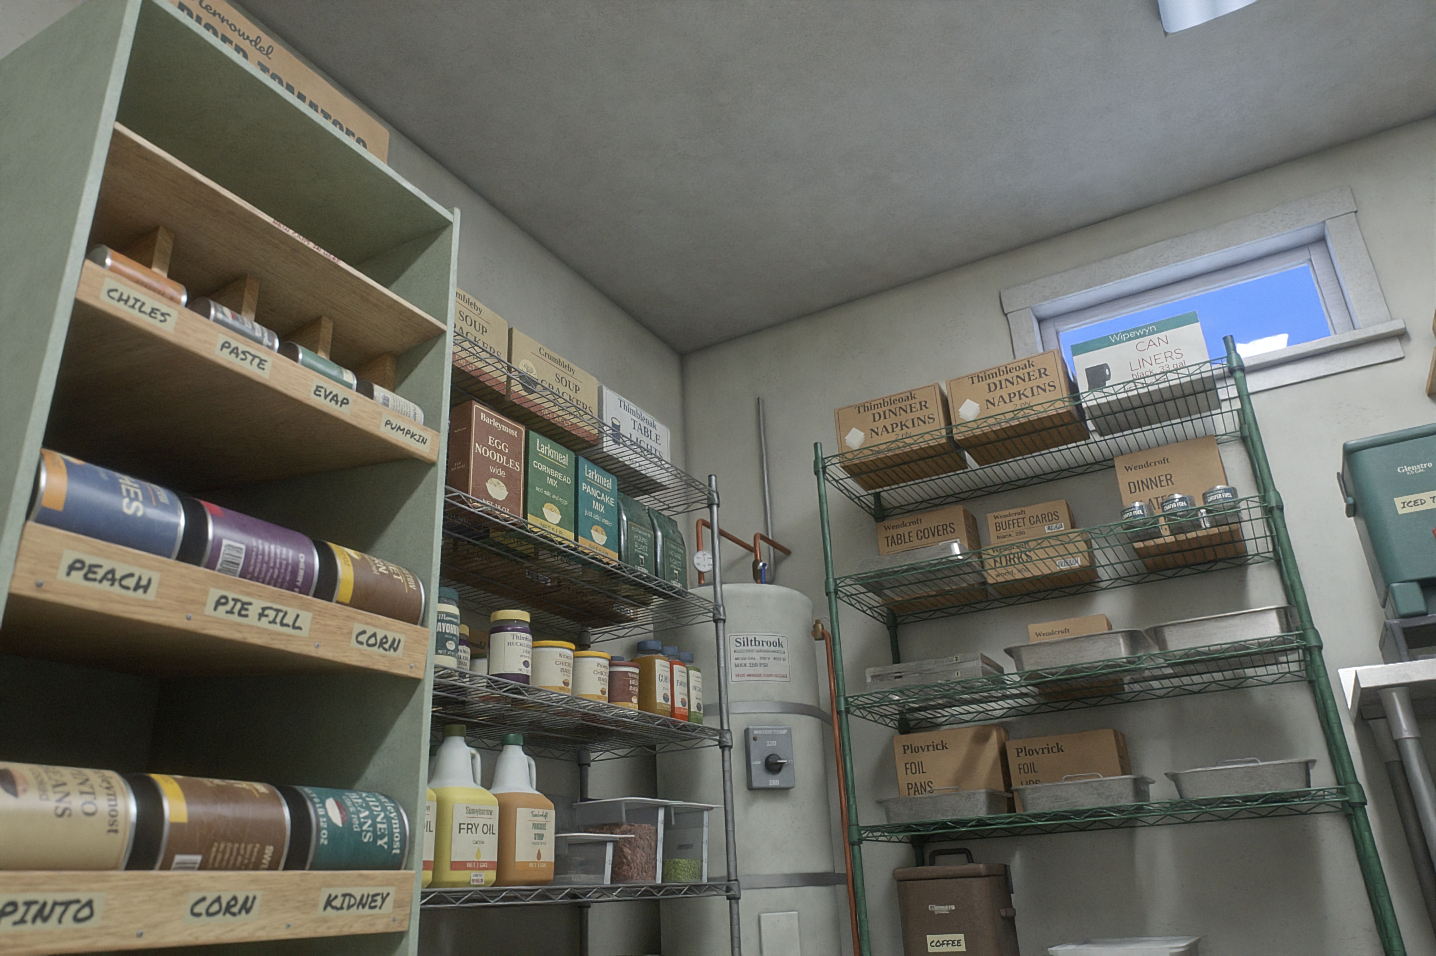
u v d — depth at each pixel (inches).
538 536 90.59
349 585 59.87
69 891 42.57
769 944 107.47
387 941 58.38
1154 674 111.75
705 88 112.56
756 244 139.83
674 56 108.10
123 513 48.70
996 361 139.85
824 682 137.05
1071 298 138.00
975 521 131.46
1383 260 120.06
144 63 61.04
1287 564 95.29
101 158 51.86
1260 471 99.05
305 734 66.88
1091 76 113.79
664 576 107.51
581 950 109.82
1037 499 130.96
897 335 148.73
